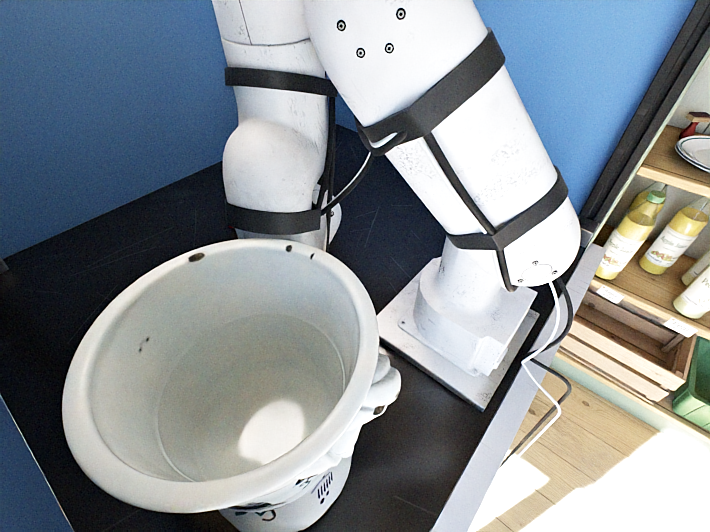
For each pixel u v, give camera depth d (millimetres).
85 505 372
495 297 454
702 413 1105
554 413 1293
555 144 681
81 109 608
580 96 614
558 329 544
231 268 314
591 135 635
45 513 335
